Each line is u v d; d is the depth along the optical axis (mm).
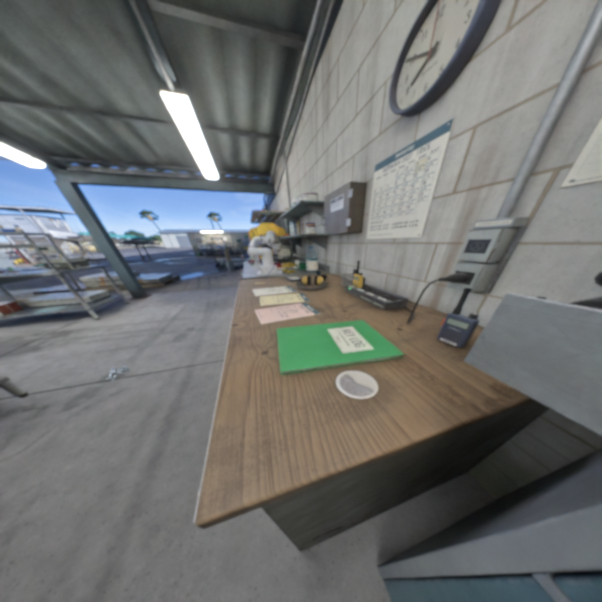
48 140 1833
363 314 635
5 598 461
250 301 797
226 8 933
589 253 342
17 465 742
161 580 482
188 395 1070
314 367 353
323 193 1313
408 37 514
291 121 1689
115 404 1018
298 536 373
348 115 882
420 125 578
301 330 500
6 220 8104
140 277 3823
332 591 463
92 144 1900
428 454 314
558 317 94
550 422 446
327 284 1011
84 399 1055
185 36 1036
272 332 519
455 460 444
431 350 421
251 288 1024
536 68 352
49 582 482
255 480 196
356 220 938
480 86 430
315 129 1215
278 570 494
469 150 476
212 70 1212
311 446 228
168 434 852
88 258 10559
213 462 213
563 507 115
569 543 102
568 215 355
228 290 3435
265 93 1414
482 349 131
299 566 499
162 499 635
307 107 1251
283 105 1539
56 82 1270
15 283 4451
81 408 997
